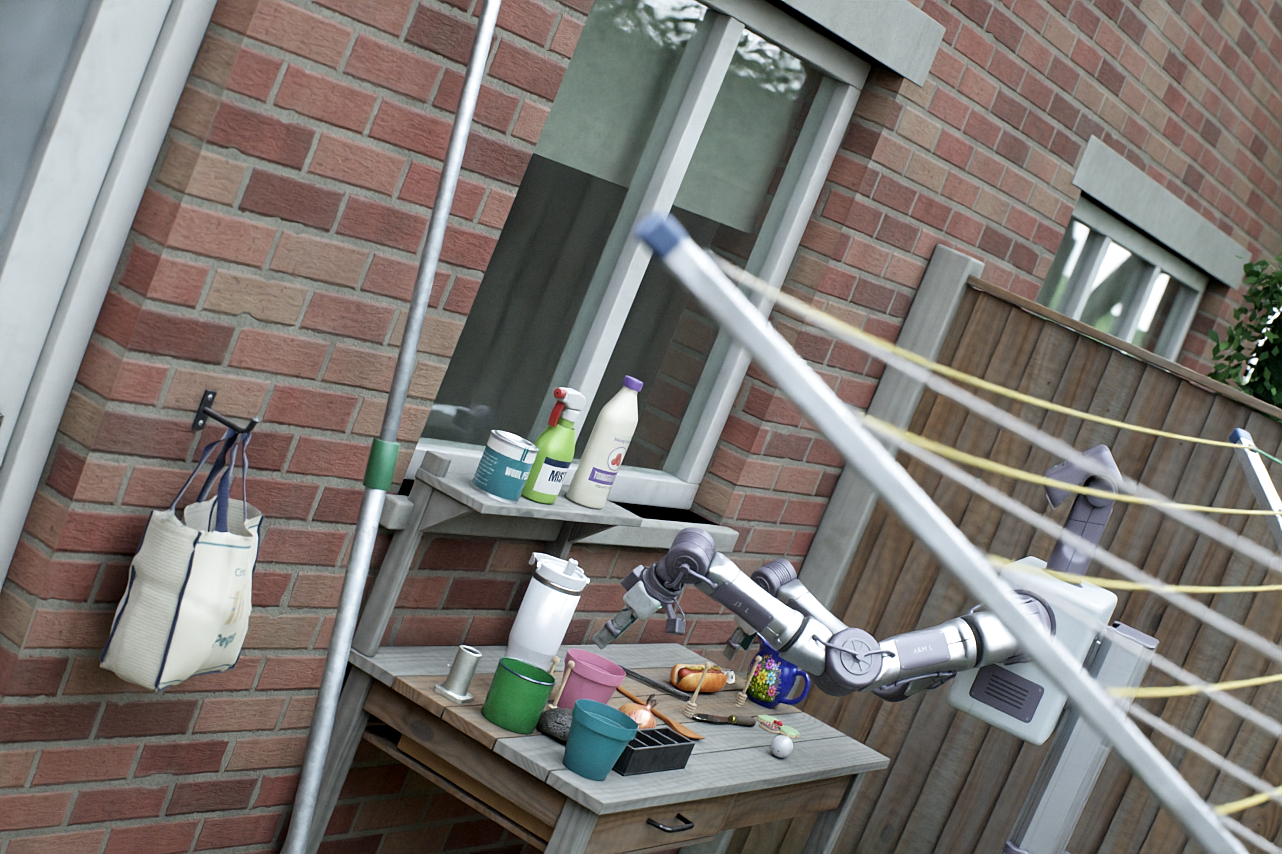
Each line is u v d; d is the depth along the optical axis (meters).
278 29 2.818
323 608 3.450
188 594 2.891
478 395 5.231
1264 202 7.067
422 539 3.612
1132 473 4.648
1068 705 3.676
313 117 2.950
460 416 5.252
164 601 2.874
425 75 3.117
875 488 1.402
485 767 3.402
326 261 3.103
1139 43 5.482
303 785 3.104
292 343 3.114
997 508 4.799
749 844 5.022
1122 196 5.822
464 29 3.148
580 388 4.006
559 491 3.647
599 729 3.318
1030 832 3.670
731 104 4.261
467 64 3.189
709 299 1.348
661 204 3.975
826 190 4.482
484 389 5.224
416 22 3.050
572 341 4.023
